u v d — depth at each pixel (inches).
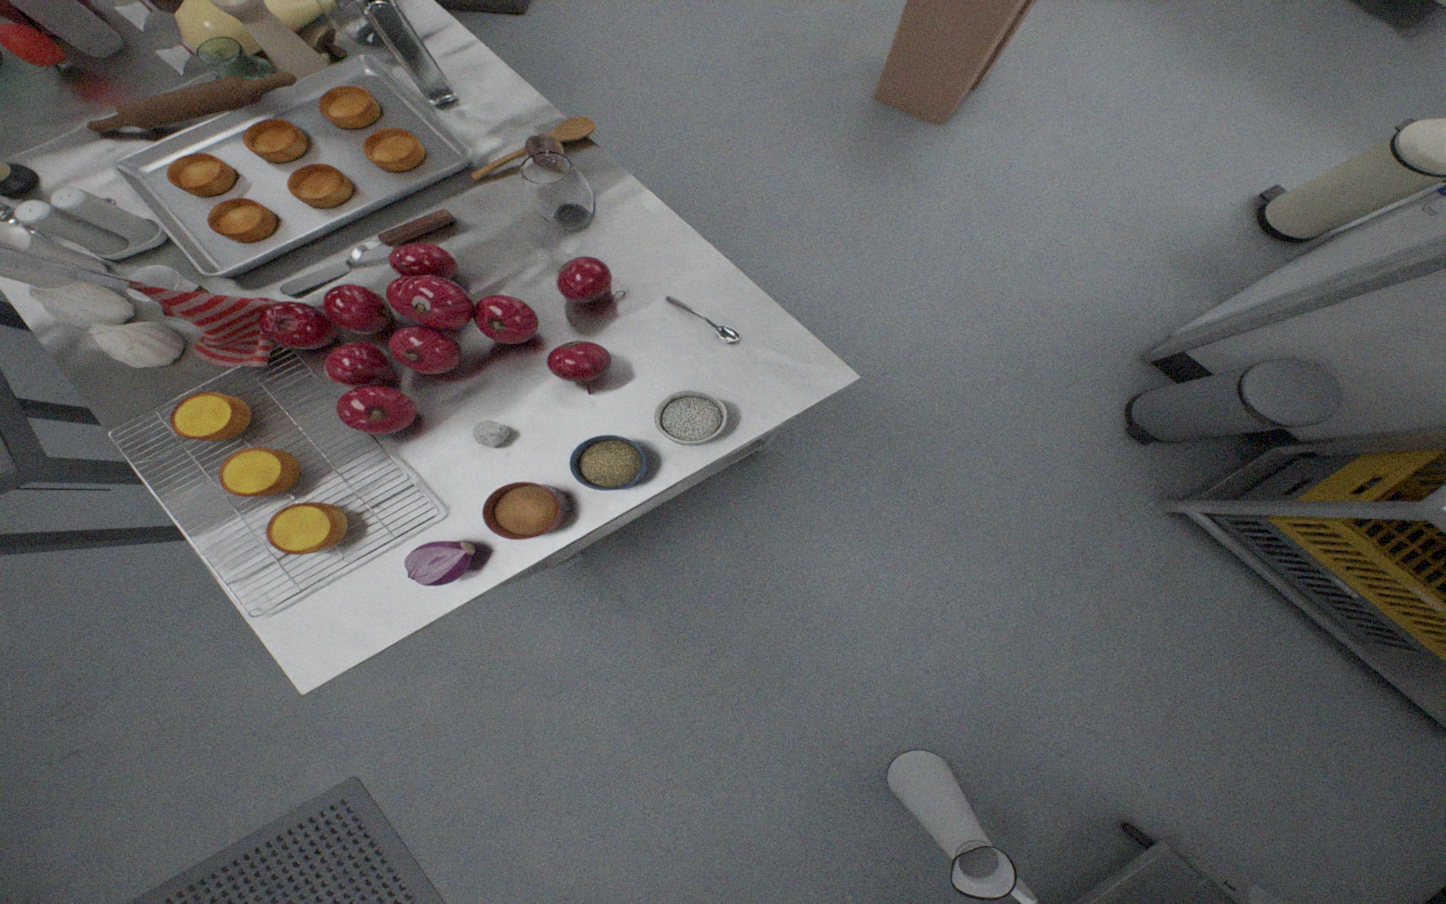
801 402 24.11
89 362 24.95
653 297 25.43
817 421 60.09
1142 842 47.30
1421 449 44.75
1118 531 56.86
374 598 22.29
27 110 28.43
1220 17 73.01
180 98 26.10
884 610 55.22
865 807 51.00
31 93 28.69
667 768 51.98
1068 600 55.26
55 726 53.47
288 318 22.60
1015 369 61.30
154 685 54.28
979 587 55.66
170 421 22.55
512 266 25.90
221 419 22.65
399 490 23.36
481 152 27.48
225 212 26.18
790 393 24.22
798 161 68.27
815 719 52.86
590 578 56.31
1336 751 51.69
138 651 55.07
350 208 26.64
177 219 26.54
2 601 56.41
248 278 25.91
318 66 27.82
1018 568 56.07
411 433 23.97
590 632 55.03
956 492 58.03
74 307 23.76
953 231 65.63
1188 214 65.83
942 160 68.07
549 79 71.76
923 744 52.23
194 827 51.22
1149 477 58.19
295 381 23.90
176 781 52.18
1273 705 52.71
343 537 22.90
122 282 18.98
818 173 67.81
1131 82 70.61
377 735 52.95
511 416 24.10
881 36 72.87
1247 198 66.27
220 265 25.96
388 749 52.65
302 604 22.27
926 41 59.62
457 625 55.33
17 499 58.98
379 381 23.55
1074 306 63.08
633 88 71.26
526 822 51.02
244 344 24.82
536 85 71.55
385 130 26.74
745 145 68.93
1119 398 60.34
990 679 53.55
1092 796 51.01
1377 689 52.95
